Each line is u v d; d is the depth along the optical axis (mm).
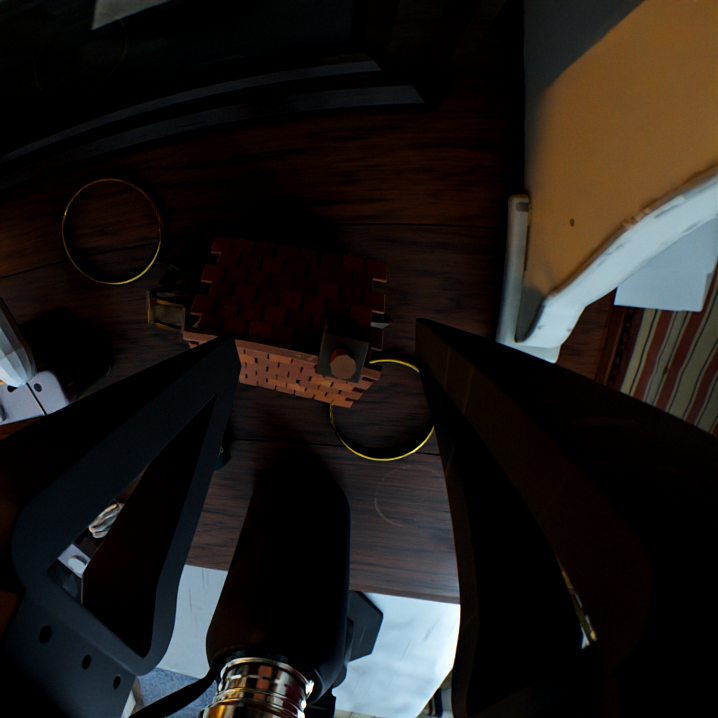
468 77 92
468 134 108
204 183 189
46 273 269
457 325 165
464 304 157
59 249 253
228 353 89
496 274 139
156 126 165
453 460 56
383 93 109
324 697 440
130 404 64
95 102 161
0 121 160
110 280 252
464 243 140
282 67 111
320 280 136
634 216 52
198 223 205
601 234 67
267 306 141
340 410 231
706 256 122
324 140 146
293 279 140
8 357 225
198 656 732
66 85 135
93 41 103
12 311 302
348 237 171
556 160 78
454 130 110
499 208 120
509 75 81
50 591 52
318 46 98
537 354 140
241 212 190
